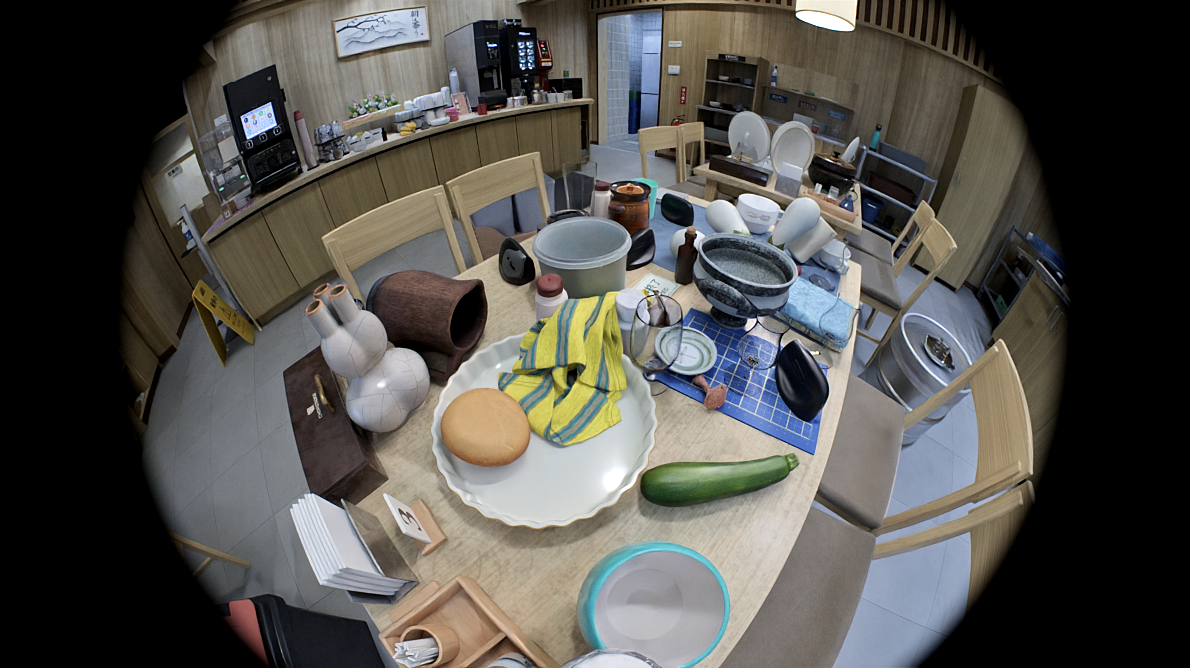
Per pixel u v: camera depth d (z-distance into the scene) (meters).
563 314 0.435
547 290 0.431
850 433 0.621
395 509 0.242
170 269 1.450
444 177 2.299
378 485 0.311
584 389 0.405
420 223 0.917
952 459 0.813
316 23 1.276
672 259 0.682
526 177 1.170
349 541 0.192
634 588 0.242
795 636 0.314
